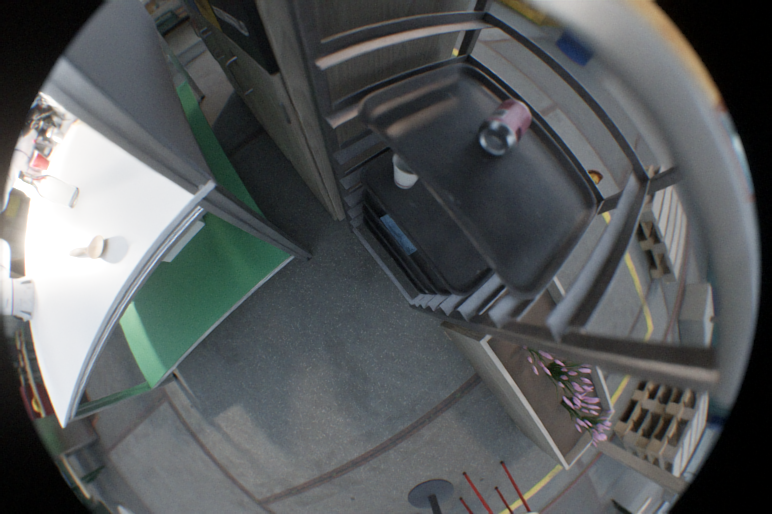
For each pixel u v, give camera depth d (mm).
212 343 1006
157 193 287
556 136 337
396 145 322
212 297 817
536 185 327
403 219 555
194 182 276
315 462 941
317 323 1055
